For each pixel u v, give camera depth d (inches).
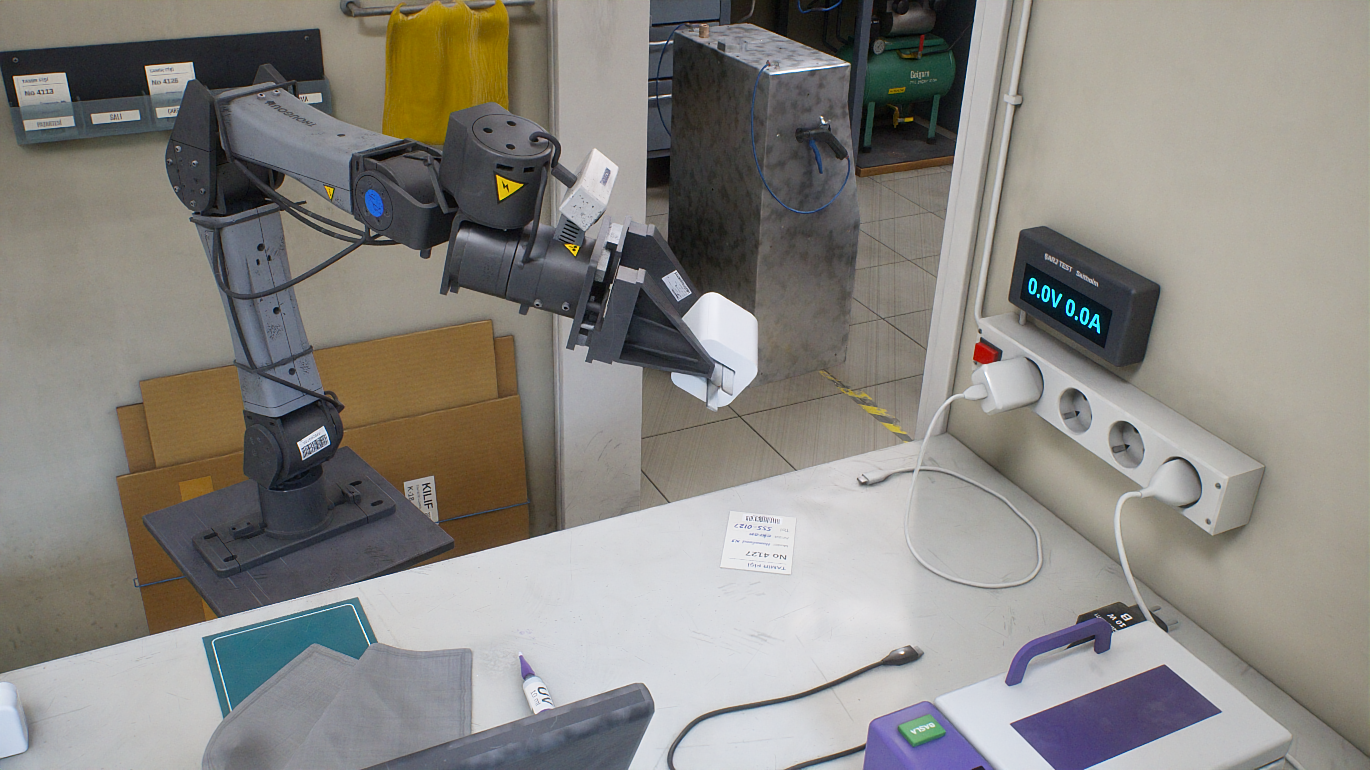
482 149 33.89
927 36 194.67
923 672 38.24
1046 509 46.23
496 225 35.29
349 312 83.22
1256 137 35.37
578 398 92.96
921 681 37.88
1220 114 36.30
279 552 48.82
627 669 37.86
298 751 33.85
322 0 73.67
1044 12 41.75
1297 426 36.01
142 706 35.76
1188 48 36.85
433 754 21.12
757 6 197.95
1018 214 44.80
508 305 88.48
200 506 51.71
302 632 38.73
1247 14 34.86
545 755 21.95
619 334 35.62
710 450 120.29
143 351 78.10
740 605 40.71
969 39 203.32
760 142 119.34
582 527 44.15
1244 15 34.95
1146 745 32.04
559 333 90.32
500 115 35.36
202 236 44.50
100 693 36.15
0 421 76.02
